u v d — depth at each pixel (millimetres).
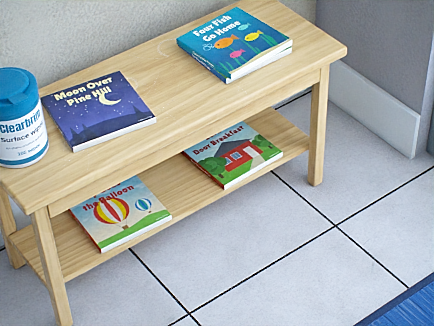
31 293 2092
